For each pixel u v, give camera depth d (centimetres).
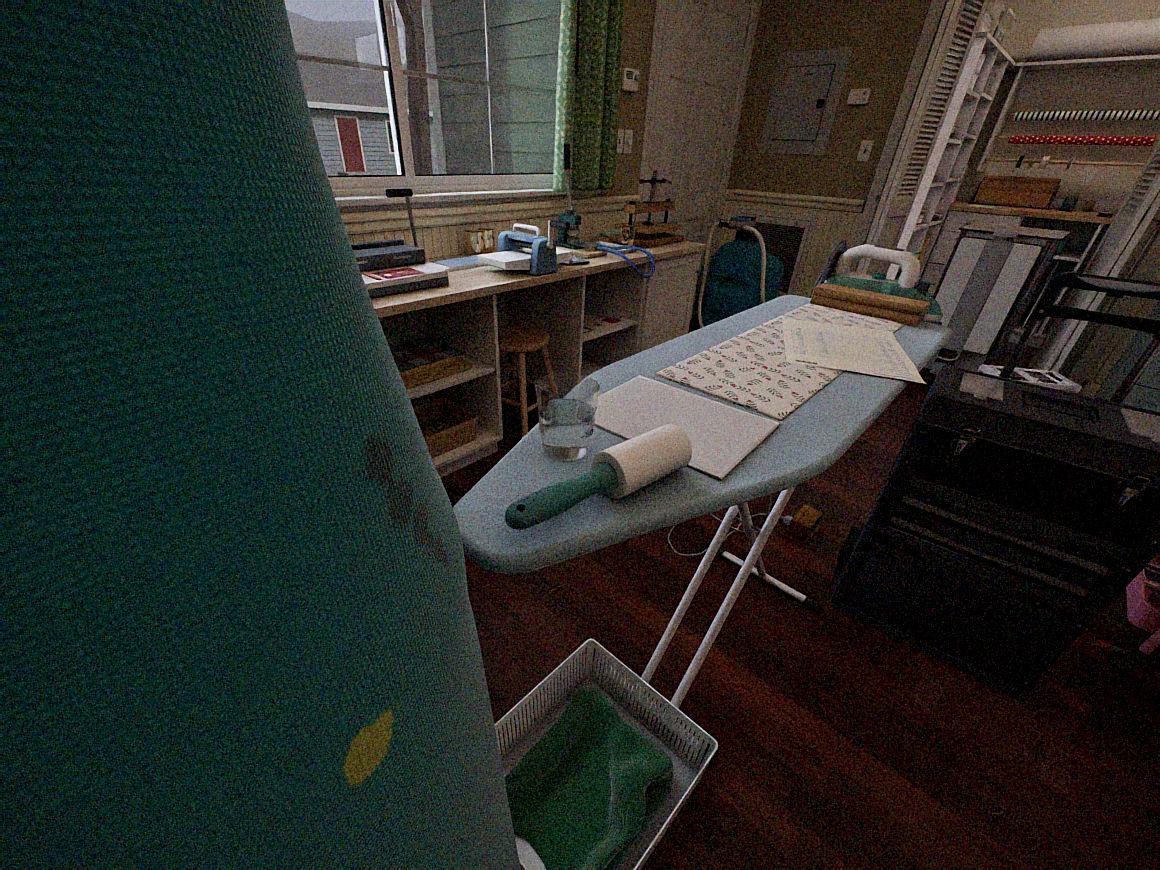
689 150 310.2
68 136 9.2
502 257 183.3
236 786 14.3
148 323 10.7
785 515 187.0
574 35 204.4
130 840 12.4
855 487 204.3
